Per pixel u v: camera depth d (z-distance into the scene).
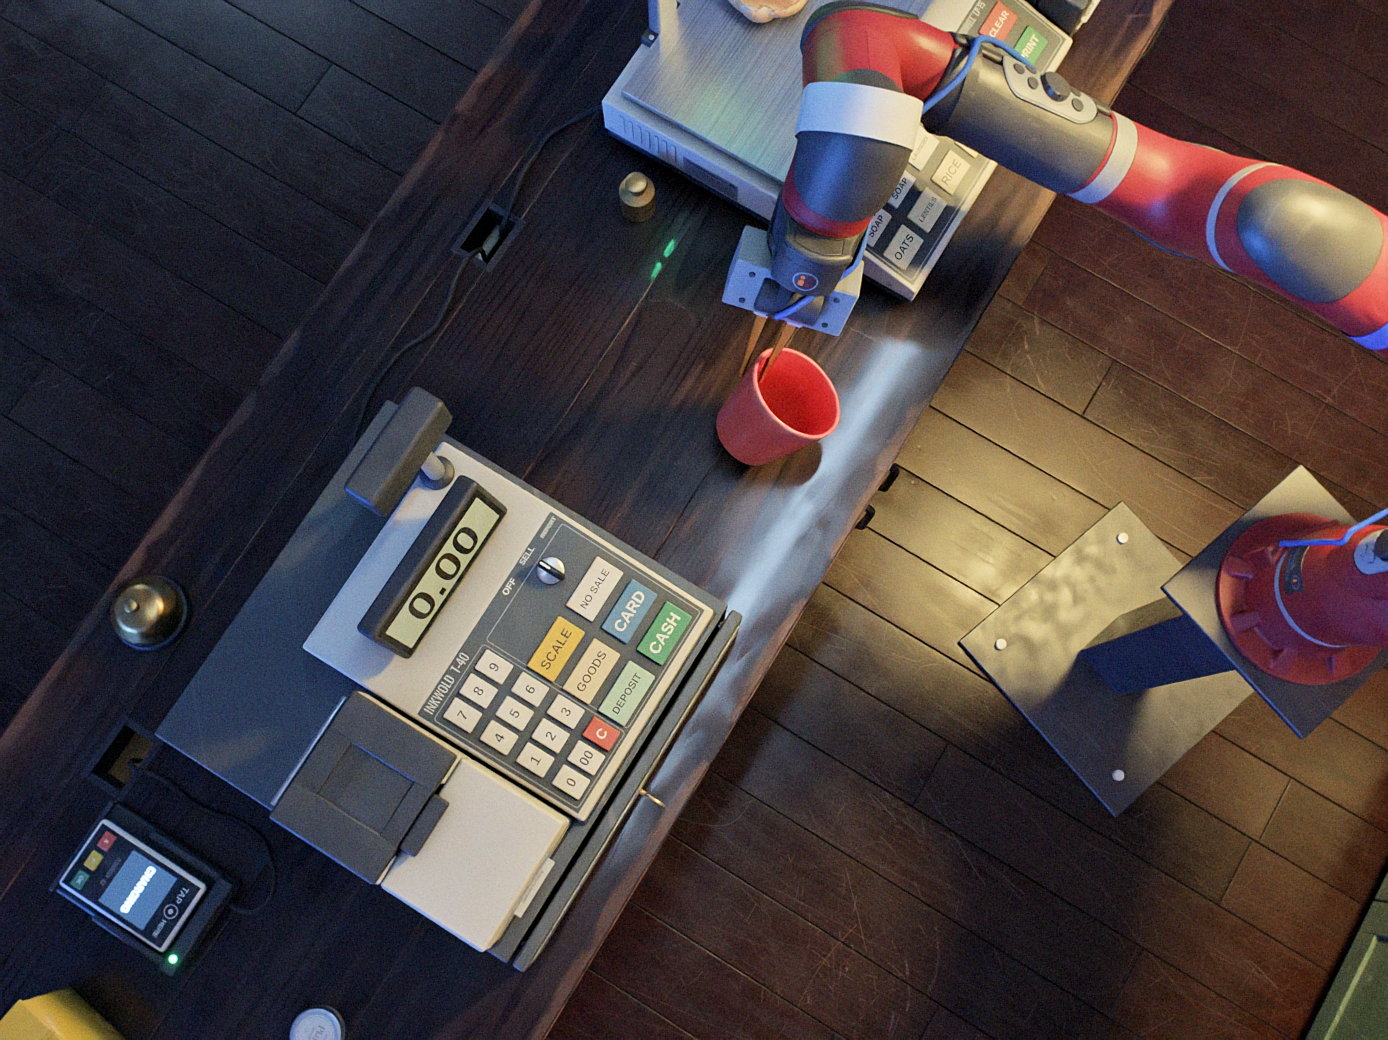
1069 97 1.268
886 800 2.323
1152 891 2.294
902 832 2.312
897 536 2.420
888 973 2.263
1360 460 2.454
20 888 1.401
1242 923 2.283
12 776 1.425
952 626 2.386
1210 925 2.282
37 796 1.421
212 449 1.501
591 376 1.523
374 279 1.544
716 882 2.293
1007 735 2.347
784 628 1.462
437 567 1.238
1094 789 2.316
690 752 1.434
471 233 1.560
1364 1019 2.042
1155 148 1.306
